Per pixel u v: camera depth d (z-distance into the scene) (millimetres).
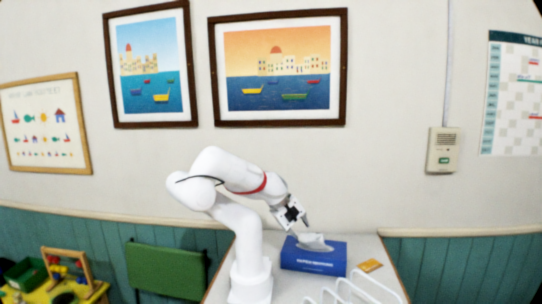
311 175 1108
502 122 933
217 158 612
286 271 897
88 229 1368
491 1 843
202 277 1138
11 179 1407
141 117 1159
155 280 1195
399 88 976
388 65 963
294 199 816
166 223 1256
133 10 1041
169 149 1183
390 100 991
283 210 803
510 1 825
